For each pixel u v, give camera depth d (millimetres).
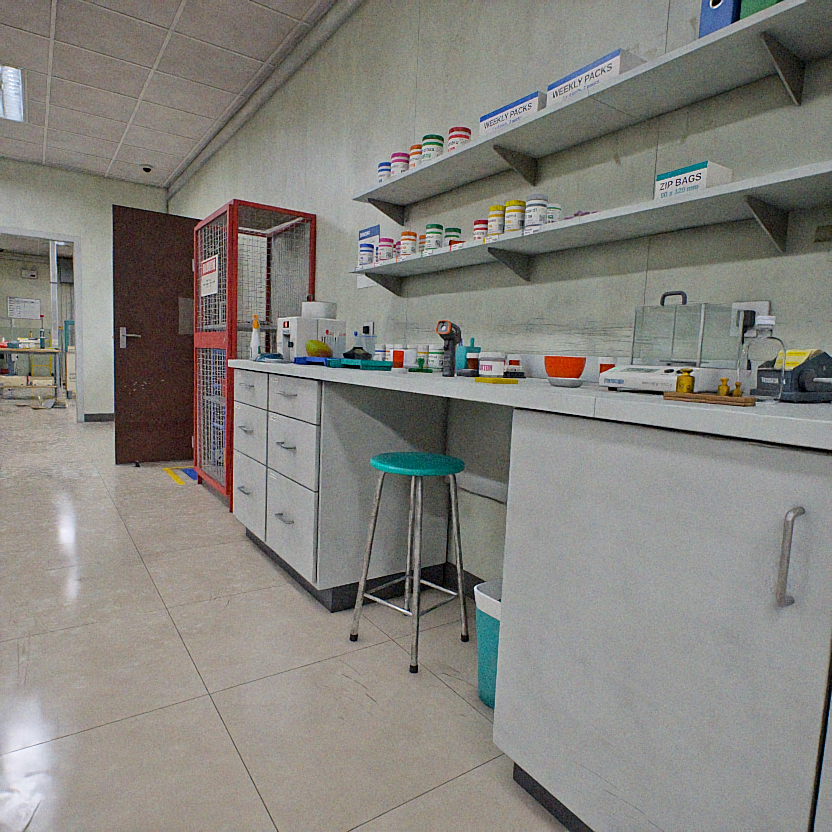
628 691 934
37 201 6186
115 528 2887
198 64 3838
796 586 723
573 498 1021
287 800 1189
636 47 1578
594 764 995
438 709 1520
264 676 1638
